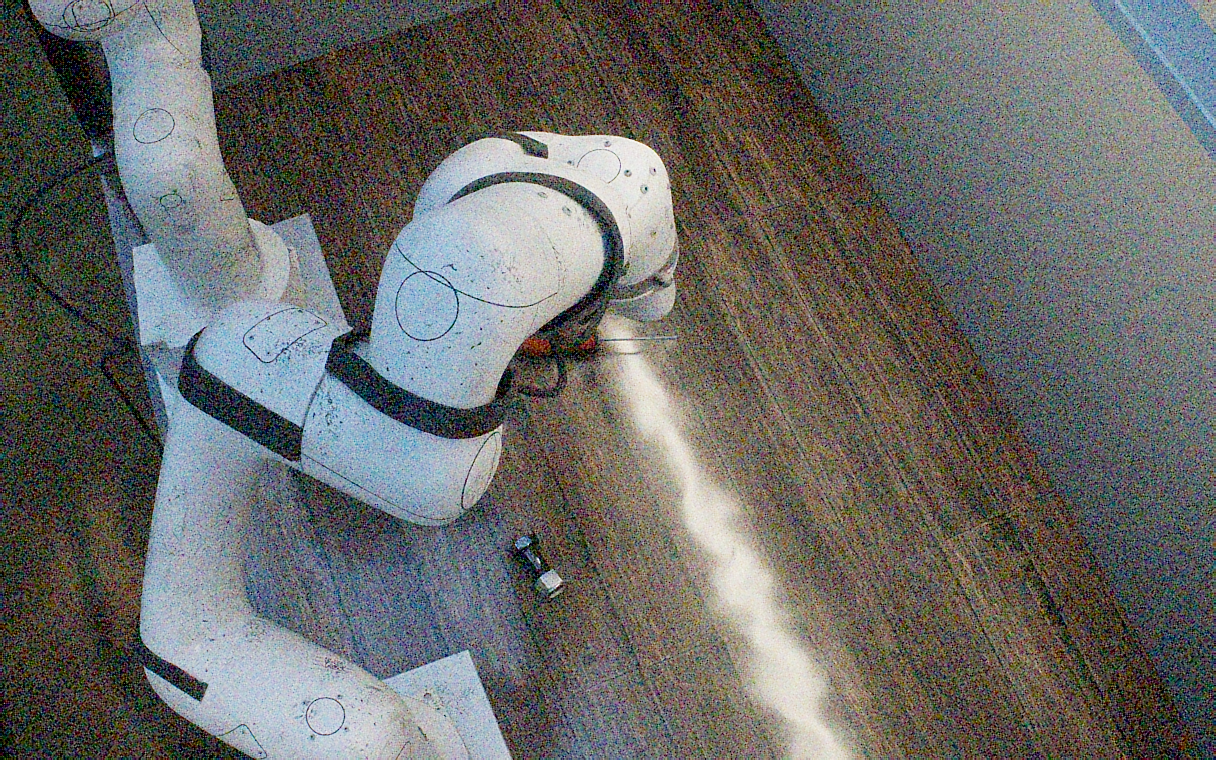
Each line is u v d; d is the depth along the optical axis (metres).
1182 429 0.842
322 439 0.606
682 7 1.321
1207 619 0.878
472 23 1.307
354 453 0.602
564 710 0.961
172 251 0.949
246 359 0.615
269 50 1.246
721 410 1.090
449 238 0.573
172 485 0.645
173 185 0.875
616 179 0.765
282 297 1.046
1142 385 0.875
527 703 0.963
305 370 0.610
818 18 1.183
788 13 1.245
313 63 1.279
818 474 1.061
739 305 1.141
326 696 0.677
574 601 1.005
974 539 1.033
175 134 0.872
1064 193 0.892
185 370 0.625
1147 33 0.484
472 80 1.267
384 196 1.196
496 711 0.960
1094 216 0.864
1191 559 0.878
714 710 0.962
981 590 1.011
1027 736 0.950
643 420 1.084
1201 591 0.876
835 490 1.054
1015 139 0.930
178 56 0.912
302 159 1.217
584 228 0.661
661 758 0.943
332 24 1.252
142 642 0.687
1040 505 1.048
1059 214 0.908
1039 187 0.922
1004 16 0.881
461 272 0.569
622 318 1.133
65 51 1.098
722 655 0.984
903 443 1.076
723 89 1.265
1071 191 0.882
